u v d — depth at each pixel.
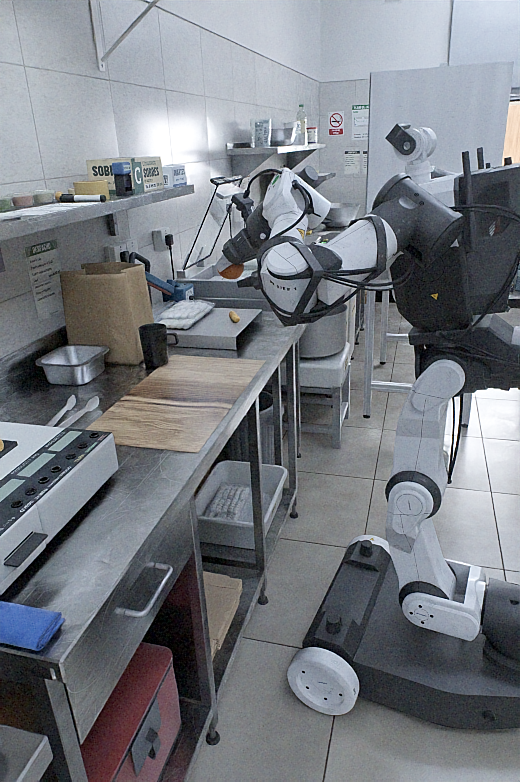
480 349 1.248
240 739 1.547
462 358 1.295
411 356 4.177
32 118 1.550
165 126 2.325
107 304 1.604
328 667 1.523
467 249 1.161
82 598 0.812
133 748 1.139
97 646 0.887
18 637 0.727
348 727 1.566
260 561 1.921
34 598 0.816
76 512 0.976
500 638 1.512
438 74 2.510
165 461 1.156
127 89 2.018
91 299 1.606
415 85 2.551
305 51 4.637
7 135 1.464
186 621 1.391
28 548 0.832
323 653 1.554
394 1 4.925
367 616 1.692
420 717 1.537
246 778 1.452
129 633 0.990
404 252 1.106
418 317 1.260
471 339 1.259
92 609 0.792
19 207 1.445
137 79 2.081
